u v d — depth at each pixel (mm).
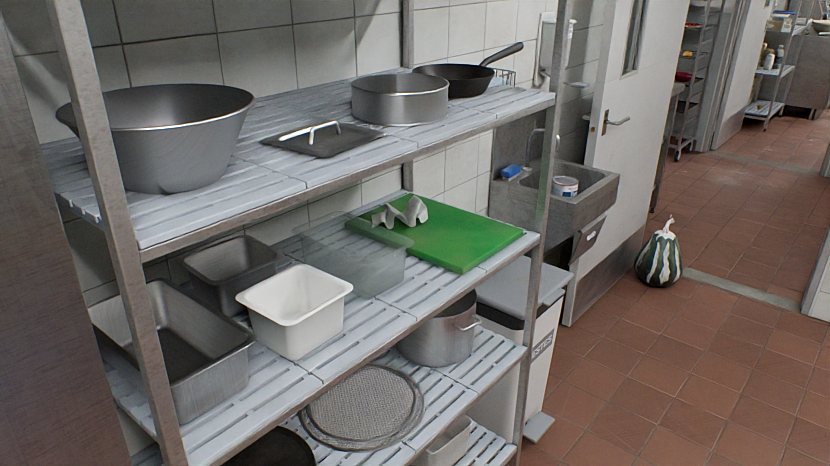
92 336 746
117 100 920
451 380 1628
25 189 638
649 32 2592
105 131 636
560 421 2346
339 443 1419
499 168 2296
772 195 4481
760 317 3010
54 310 699
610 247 3042
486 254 1450
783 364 2673
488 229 1570
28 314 678
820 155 5345
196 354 1118
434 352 1652
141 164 785
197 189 856
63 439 756
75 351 734
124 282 706
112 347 971
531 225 2237
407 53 1683
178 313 1154
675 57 2962
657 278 3185
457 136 1157
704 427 2321
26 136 624
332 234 1593
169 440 825
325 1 1435
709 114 5250
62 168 932
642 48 2583
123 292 719
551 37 2312
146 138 750
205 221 769
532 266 1653
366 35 1572
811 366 2662
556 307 2105
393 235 1534
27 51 989
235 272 1348
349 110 1264
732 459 2178
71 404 750
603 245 2947
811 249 3687
